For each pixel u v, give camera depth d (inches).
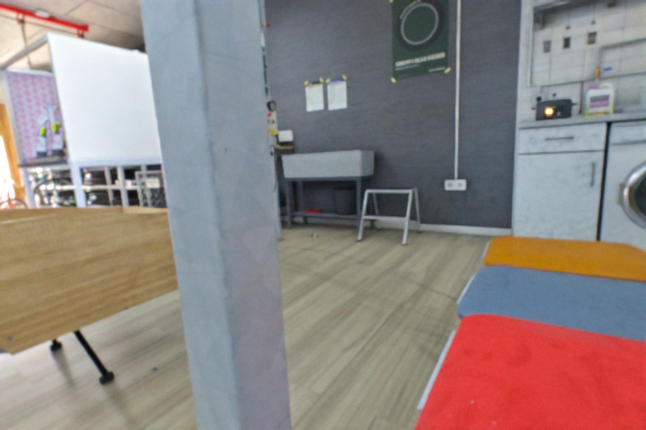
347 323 58.83
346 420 37.10
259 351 4.11
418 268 85.17
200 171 3.50
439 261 89.79
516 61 101.55
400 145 125.34
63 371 49.09
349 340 53.32
